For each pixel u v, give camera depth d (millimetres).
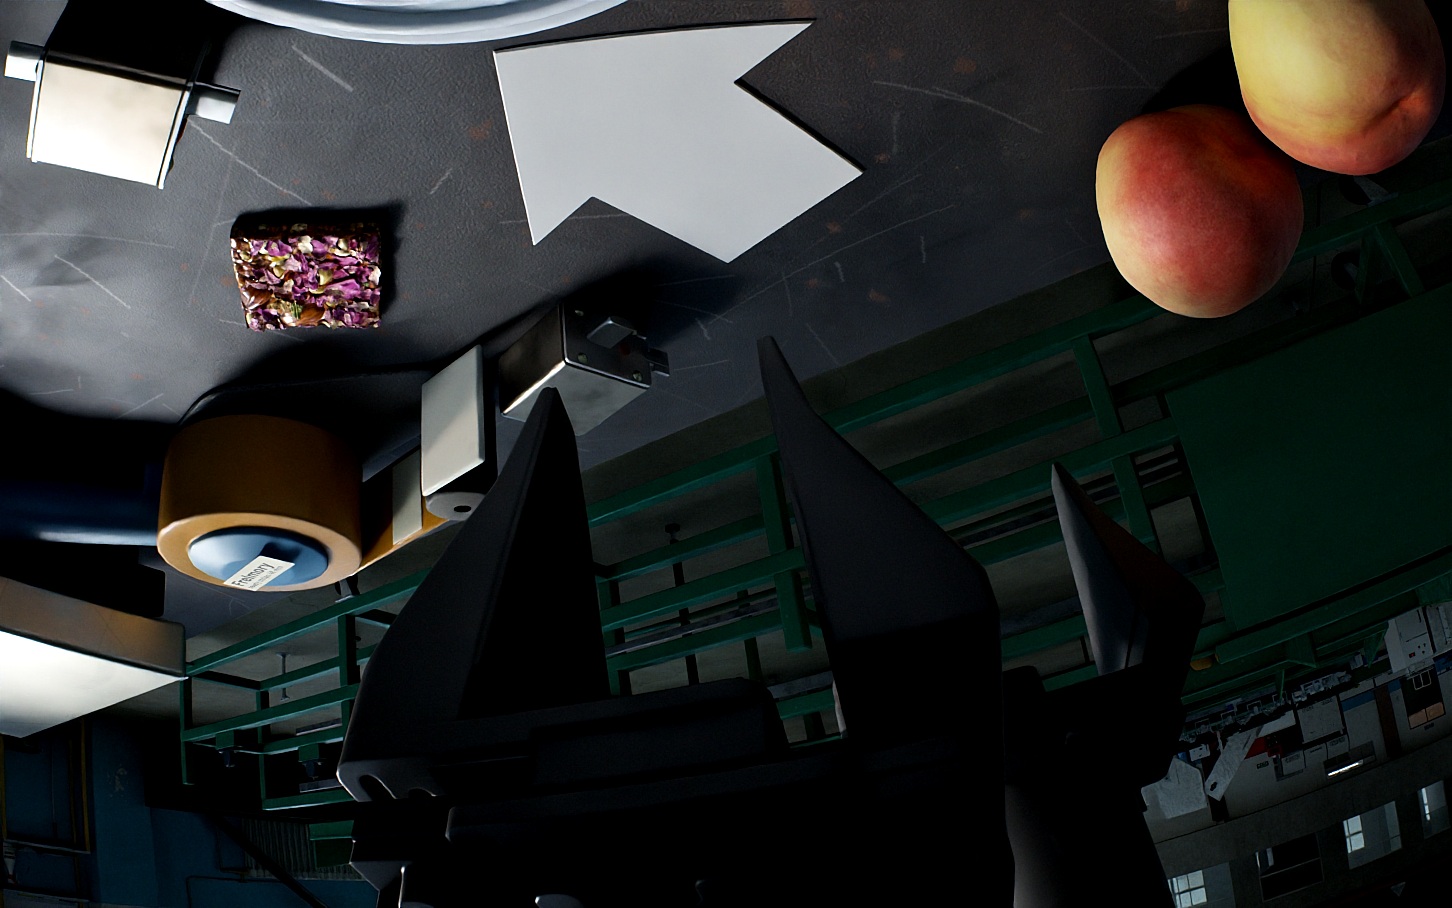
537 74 263
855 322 426
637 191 321
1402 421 1483
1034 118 313
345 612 2785
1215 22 270
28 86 202
